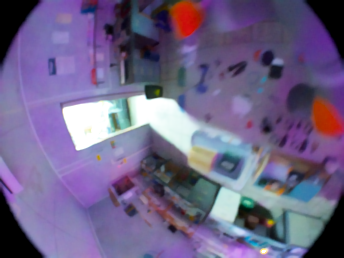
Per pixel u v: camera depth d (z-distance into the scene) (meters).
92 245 0.795
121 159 2.239
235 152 0.741
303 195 0.339
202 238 1.216
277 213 1.002
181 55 0.477
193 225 1.492
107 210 1.667
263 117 0.549
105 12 1.067
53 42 0.672
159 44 1.774
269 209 1.126
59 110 1.087
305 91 0.254
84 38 1.040
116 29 1.249
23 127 0.551
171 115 2.198
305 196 0.324
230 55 0.572
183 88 1.774
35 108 0.746
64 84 1.060
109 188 1.994
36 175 0.583
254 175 0.726
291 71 0.337
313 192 0.274
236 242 0.910
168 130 2.421
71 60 1.021
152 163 3.335
